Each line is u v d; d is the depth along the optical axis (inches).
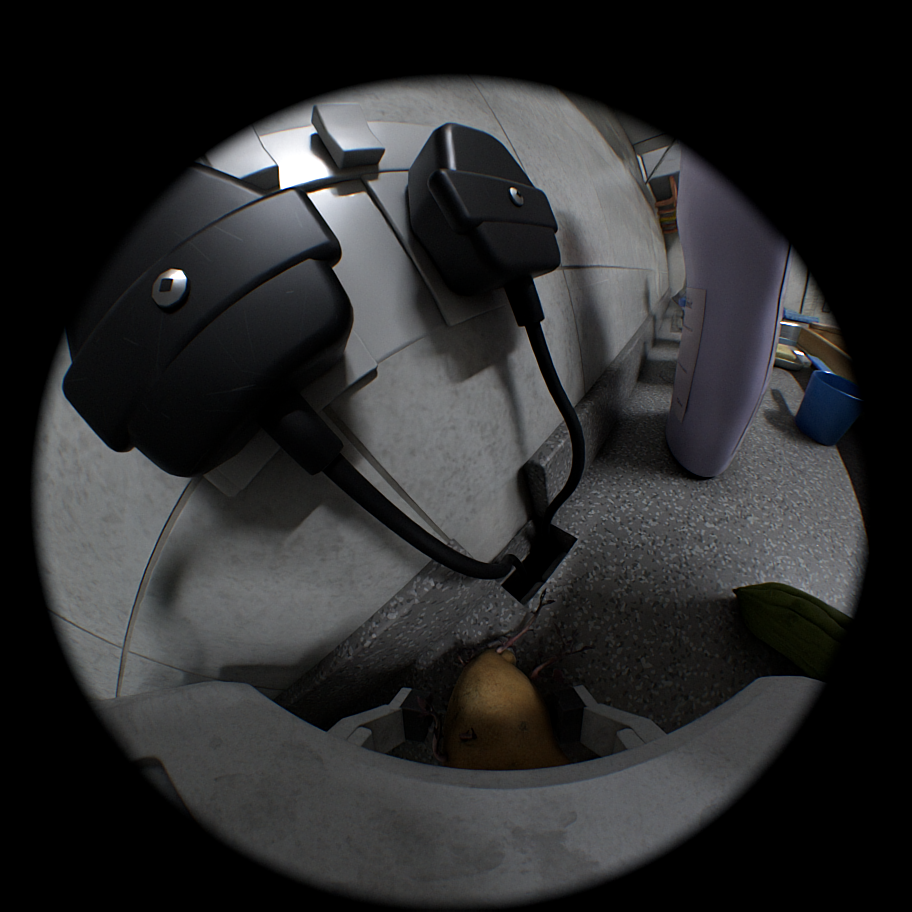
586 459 5.43
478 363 2.57
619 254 3.49
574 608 3.68
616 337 5.13
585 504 5.19
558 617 3.72
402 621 3.22
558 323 3.14
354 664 2.97
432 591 3.35
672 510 3.61
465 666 3.13
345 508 2.32
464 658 3.97
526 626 3.73
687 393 2.92
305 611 2.43
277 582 2.03
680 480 3.86
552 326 3.08
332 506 2.21
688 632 1.98
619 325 5.03
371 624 3.18
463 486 3.36
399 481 2.63
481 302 2.06
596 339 4.26
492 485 3.80
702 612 1.99
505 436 3.49
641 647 2.40
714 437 2.55
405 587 3.46
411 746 2.67
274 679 2.38
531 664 3.29
